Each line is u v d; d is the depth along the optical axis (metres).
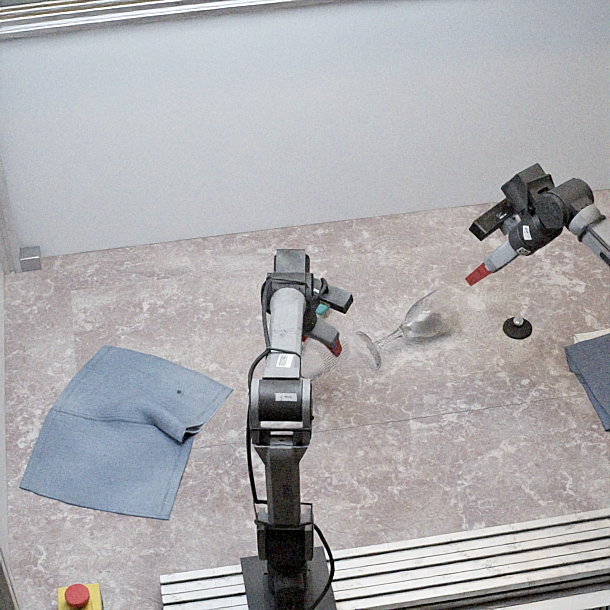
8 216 2.687
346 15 2.544
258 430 1.910
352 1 2.525
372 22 2.564
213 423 2.493
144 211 2.789
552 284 2.742
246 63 2.582
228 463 2.426
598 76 2.739
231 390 2.546
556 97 2.759
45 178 2.688
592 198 2.121
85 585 2.177
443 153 2.814
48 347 2.639
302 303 2.098
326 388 2.550
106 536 2.313
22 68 2.504
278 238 2.857
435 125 2.760
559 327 2.655
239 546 2.296
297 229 2.876
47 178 2.689
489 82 2.706
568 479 2.386
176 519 2.338
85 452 2.433
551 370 2.573
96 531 2.321
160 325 2.676
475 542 2.244
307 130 2.716
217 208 2.815
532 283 2.745
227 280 2.766
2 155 2.632
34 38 2.464
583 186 2.112
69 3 2.415
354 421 2.491
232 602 2.167
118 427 2.476
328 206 2.861
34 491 2.382
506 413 2.500
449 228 2.871
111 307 2.715
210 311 2.702
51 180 2.694
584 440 2.449
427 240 2.845
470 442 2.452
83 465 2.420
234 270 2.787
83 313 2.704
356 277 2.766
